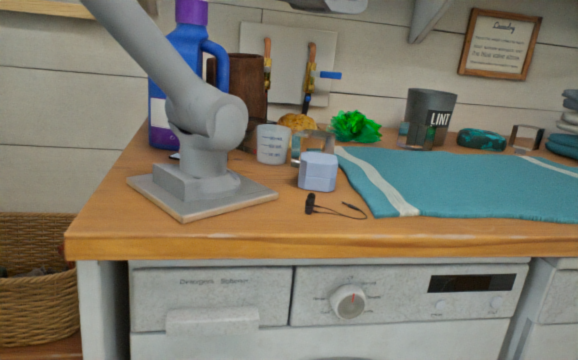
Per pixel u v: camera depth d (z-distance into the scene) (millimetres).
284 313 574
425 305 618
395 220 555
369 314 604
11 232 1070
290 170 719
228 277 538
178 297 534
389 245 513
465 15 1148
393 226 535
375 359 642
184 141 534
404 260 585
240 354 589
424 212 575
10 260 1087
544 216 607
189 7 687
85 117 1053
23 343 874
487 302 640
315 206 564
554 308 645
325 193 627
